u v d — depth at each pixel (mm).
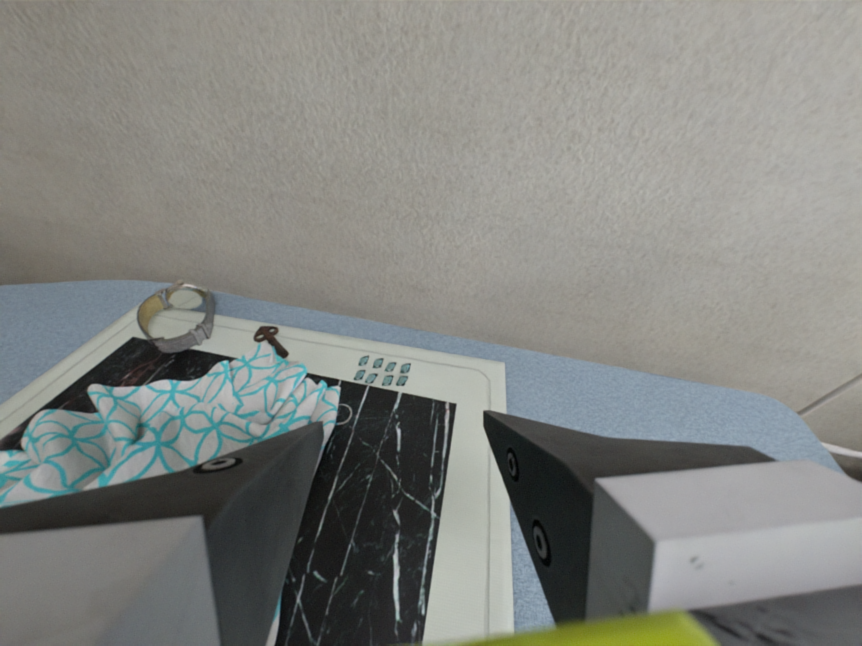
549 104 286
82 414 237
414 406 277
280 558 64
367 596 182
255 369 291
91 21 310
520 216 360
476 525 213
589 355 486
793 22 227
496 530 212
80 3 302
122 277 575
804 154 276
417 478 232
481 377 308
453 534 209
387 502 219
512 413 282
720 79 254
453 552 201
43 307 335
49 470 182
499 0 248
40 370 278
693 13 233
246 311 354
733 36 237
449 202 365
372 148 341
